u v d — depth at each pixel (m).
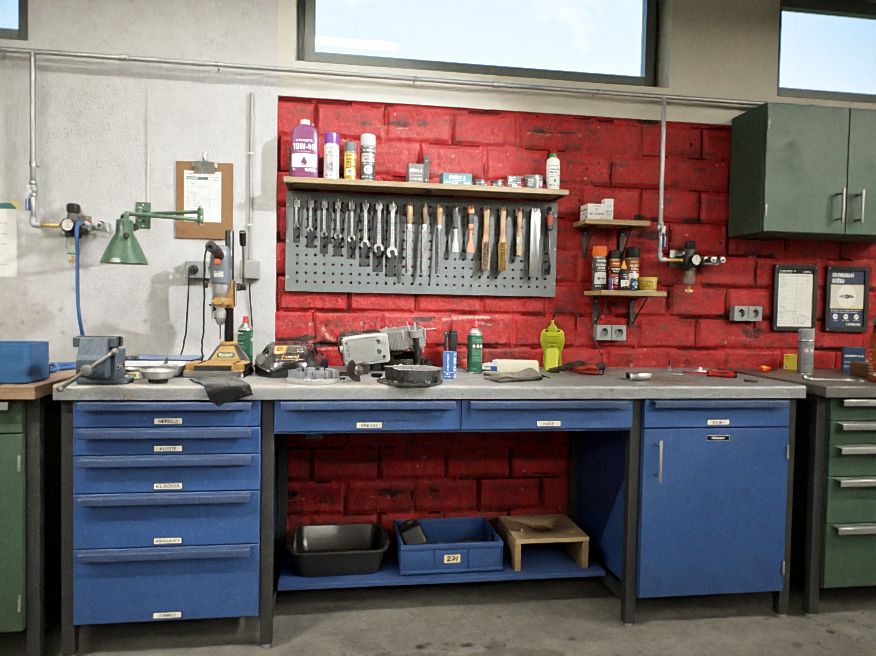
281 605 2.496
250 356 2.690
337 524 2.720
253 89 2.727
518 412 2.255
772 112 2.799
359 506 2.867
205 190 2.704
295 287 2.763
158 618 2.099
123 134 2.658
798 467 2.592
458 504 2.930
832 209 2.859
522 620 2.413
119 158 2.659
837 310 3.163
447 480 2.932
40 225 2.566
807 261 3.148
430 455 2.905
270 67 2.672
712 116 3.038
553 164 2.813
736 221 3.002
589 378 2.505
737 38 3.043
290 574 2.449
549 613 2.473
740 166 2.978
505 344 2.938
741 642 2.284
